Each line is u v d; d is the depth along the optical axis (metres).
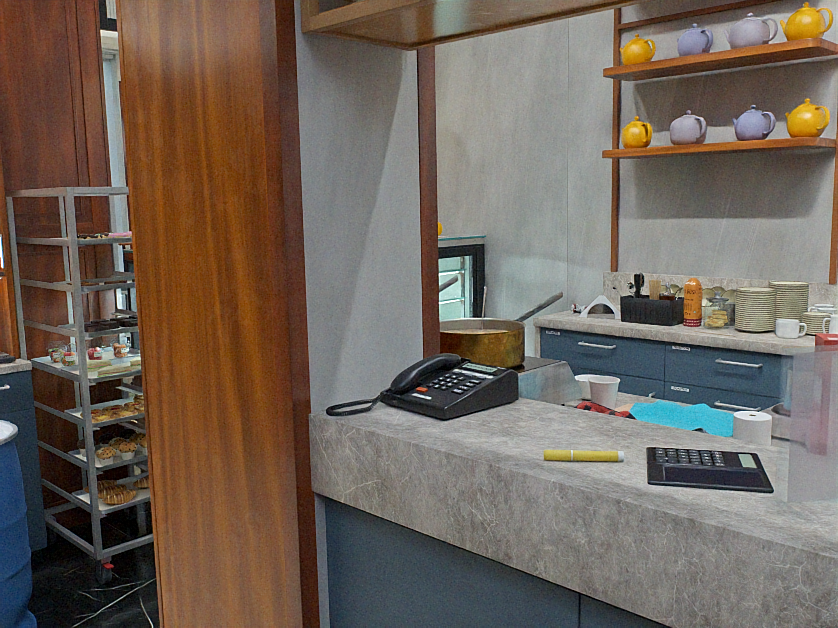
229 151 1.585
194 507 1.855
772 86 3.465
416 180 1.724
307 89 1.497
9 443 2.757
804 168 3.412
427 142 1.735
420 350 1.777
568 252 4.294
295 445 1.545
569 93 4.176
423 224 1.748
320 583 1.623
